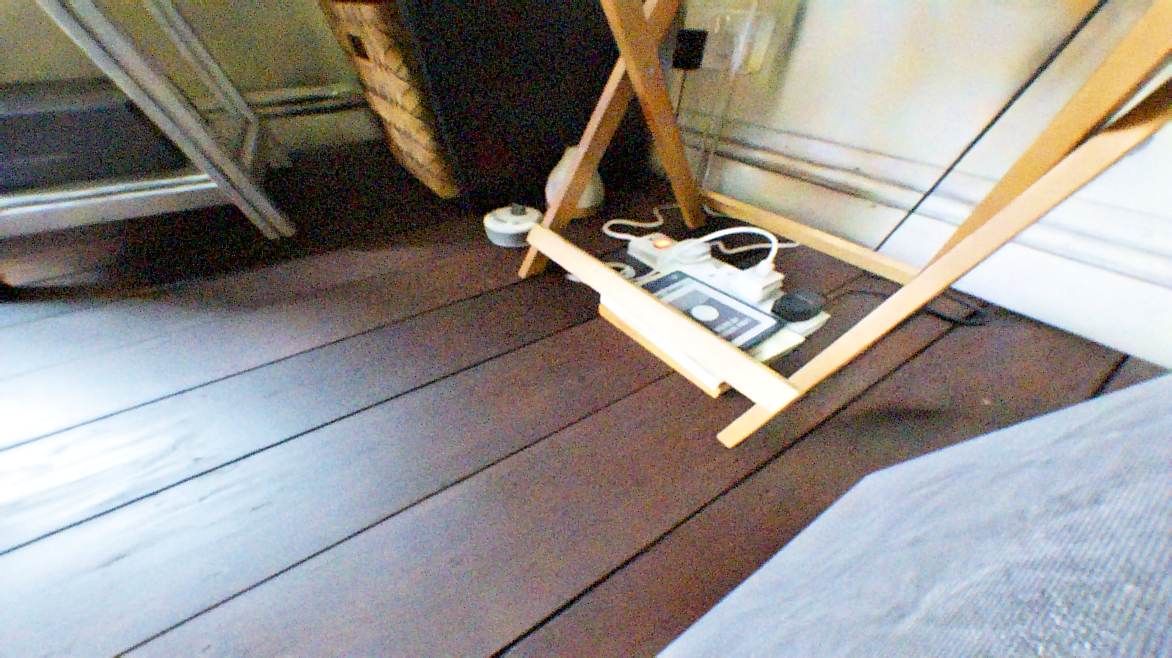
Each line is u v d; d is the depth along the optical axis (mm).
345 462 345
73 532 302
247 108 772
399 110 599
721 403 390
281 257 615
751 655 125
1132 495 83
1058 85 381
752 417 334
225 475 337
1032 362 430
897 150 512
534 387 408
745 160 681
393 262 601
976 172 463
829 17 489
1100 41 349
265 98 910
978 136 363
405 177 879
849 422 373
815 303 434
